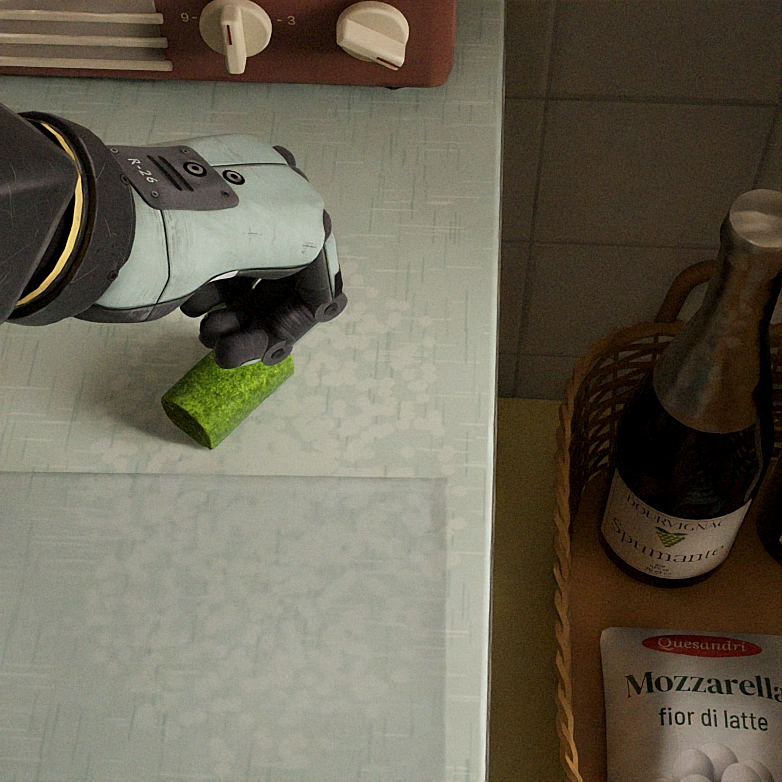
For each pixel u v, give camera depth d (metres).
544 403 0.961
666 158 0.964
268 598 0.564
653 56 0.885
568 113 0.933
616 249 1.051
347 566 0.571
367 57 0.649
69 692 0.545
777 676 0.816
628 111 0.928
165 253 0.450
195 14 0.661
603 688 0.847
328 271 0.526
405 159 0.686
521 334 1.153
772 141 0.943
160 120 0.703
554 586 0.889
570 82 0.909
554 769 0.827
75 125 0.431
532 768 0.828
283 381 0.614
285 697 0.542
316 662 0.550
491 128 0.696
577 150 0.963
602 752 0.826
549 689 0.853
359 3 0.642
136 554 0.576
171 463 0.599
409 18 0.655
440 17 0.655
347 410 0.611
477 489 0.589
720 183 0.982
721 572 0.885
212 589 0.567
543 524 0.912
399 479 0.592
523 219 1.028
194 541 0.578
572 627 0.868
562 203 1.011
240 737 0.534
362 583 0.567
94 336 0.634
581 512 0.910
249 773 0.527
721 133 0.940
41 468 0.599
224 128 0.699
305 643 0.554
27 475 0.596
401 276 0.649
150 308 0.455
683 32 0.867
